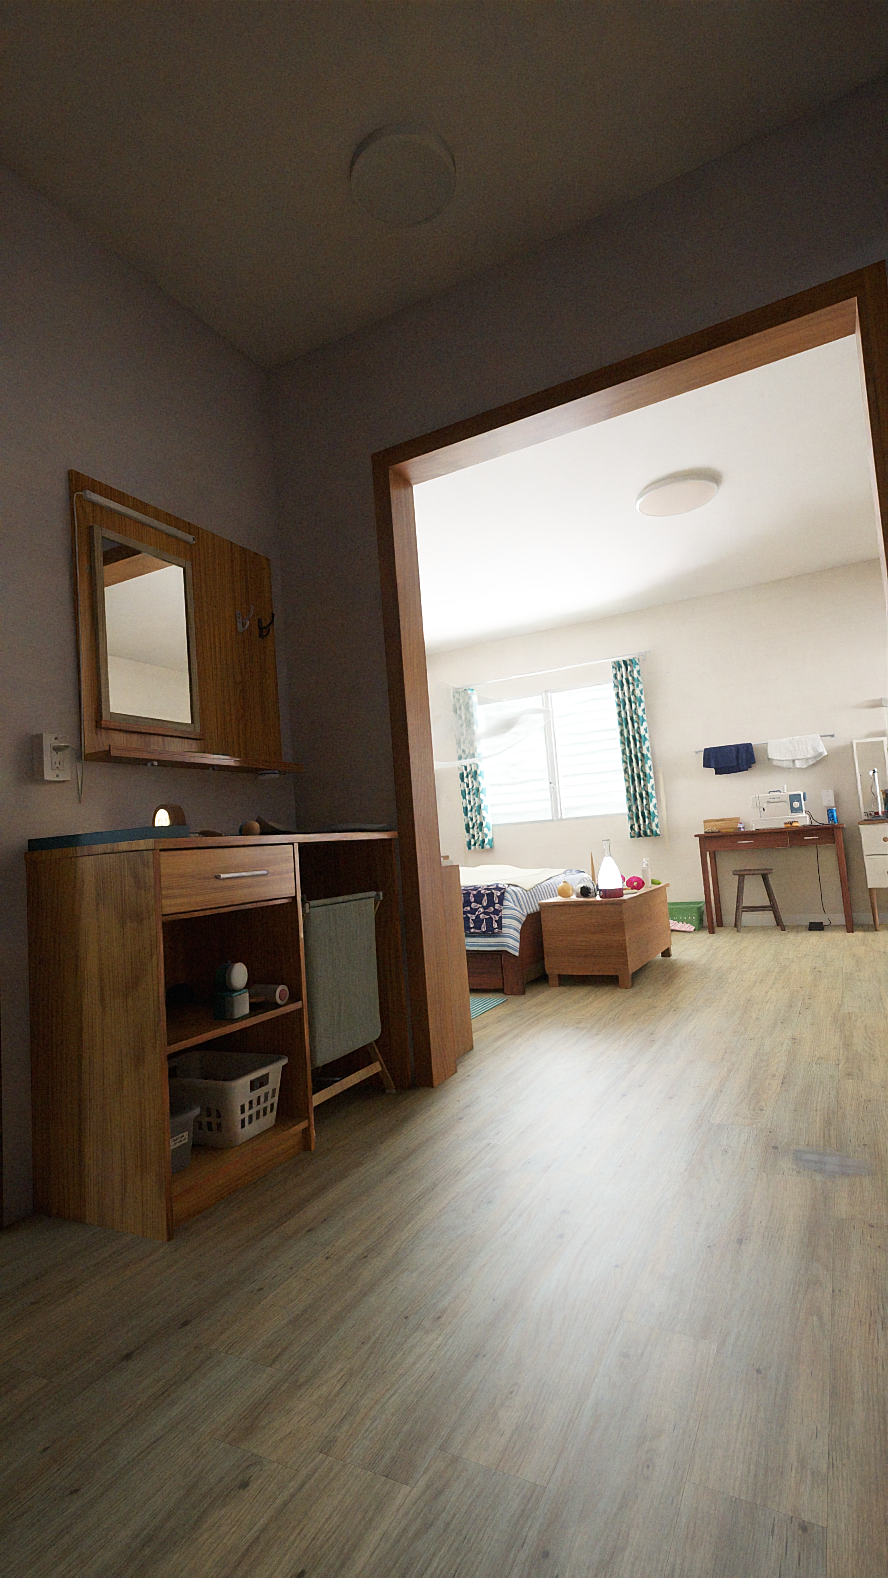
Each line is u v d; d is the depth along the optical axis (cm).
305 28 180.9
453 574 535.9
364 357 279.0
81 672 206.9
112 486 228.0
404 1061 254.8
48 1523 97.2
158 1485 101.2
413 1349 123.2
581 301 240.6
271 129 204.0
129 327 240.9
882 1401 106.3
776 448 393.8
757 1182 171.1
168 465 248.8
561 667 673.0
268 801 274.0
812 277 209.8
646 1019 325.2
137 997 171.4
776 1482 94.6
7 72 186.6
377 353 276.4
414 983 258.6
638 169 224.3
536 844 691.2
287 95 195.6
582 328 240.1
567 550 507.9
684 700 634.4
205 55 185.2
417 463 270.1
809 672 591.3
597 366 237.3
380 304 269.1
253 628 274.0
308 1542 91.2
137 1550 92.3
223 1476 101.6
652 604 642.7
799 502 462.2
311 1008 221.1
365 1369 119.4
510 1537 89.7
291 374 295.0
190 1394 117.4
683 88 202.1
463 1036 292.9
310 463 289.2
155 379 248.0
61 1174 180.8
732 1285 134.0
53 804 200.0
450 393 261.6
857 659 576.5
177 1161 179.2
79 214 225.6
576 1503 93.5
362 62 189.1
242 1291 143.4
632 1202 165.8
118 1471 104.1
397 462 269.3
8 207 208.6
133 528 230.9
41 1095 185.4
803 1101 218.2
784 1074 242.4
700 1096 227.6
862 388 212.9
